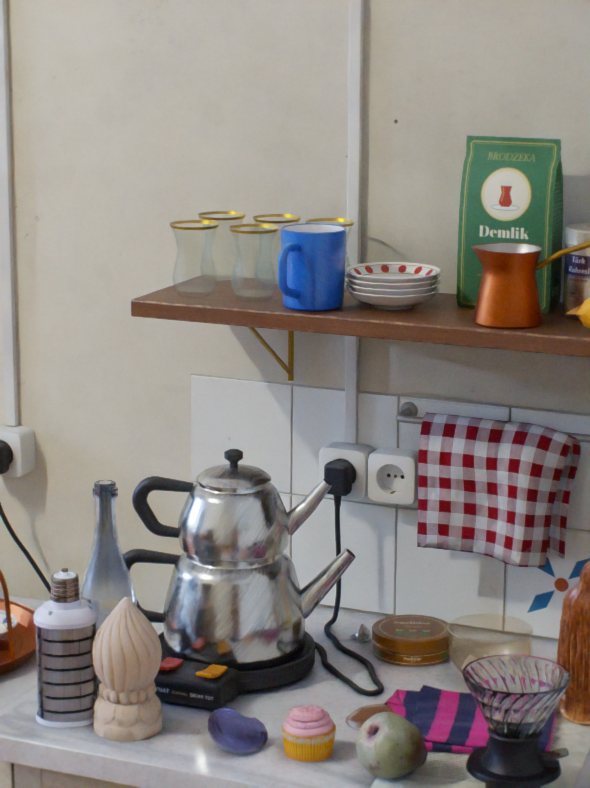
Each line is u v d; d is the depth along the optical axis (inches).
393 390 101.35
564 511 97.20
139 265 105.76
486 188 93.36
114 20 103.23
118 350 107.41
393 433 101.67
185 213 103.98
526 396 98.51
